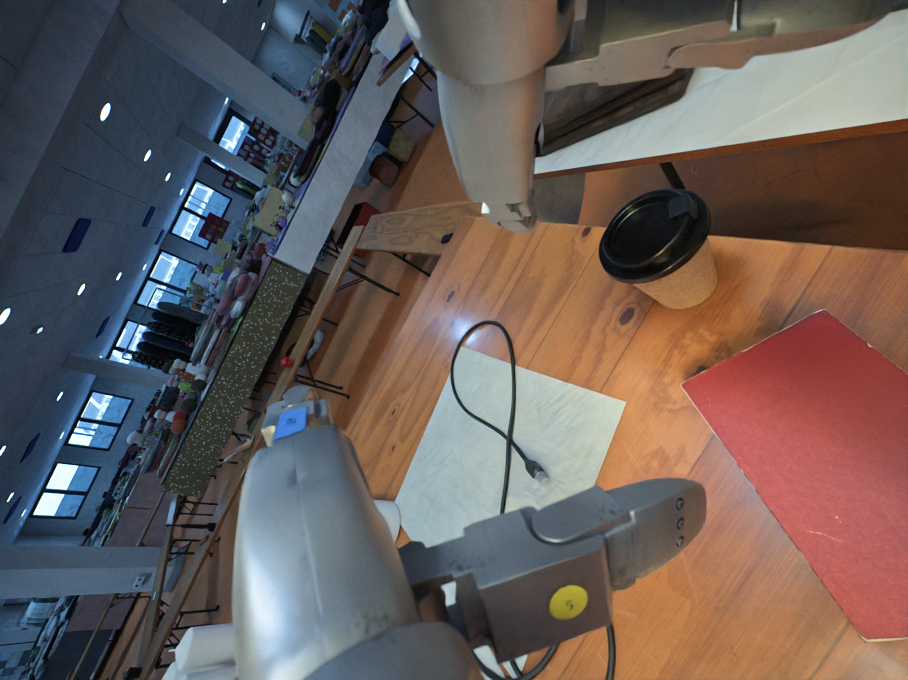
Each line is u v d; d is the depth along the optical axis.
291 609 0.073
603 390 0.386
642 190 1.369
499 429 0.475
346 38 4.477
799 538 0.225
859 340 0.237
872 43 0.314
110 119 4.825
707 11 0.100
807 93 0.339
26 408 7.189
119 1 3.086
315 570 0.079
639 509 0.101
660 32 0.105
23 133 2.979
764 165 1.070
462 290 0.667
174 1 5.001
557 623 0.093
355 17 4.827
